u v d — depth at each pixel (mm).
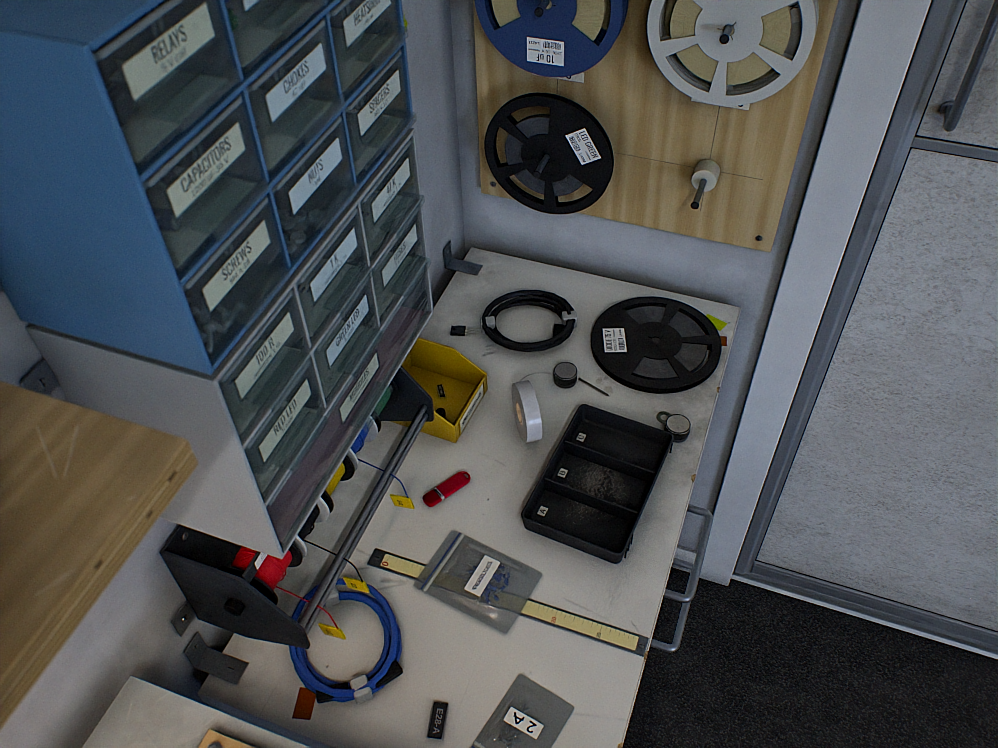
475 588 948
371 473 1076
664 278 1304
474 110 1215
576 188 1182
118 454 407
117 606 763
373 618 945
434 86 1132
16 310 573
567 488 1026
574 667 903
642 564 982
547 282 1308
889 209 1122
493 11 1042
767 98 1038
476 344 1223
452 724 866
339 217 659
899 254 1162
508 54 1058
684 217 1198
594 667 902
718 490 1609
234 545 923
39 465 404
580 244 1315
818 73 995
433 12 1073
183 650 887
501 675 899
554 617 939
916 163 1067
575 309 1267
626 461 1076
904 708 1612
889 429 1385
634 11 1021
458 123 1240
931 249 1140
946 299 1184
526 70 1065
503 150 1227
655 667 1676
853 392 1358
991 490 1399
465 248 1407
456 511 1036
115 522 382
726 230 1188
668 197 1184
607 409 1137
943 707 1612
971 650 1683
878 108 995
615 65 1077
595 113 1134
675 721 1606
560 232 1313
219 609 849
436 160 1201
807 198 1107
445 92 1171
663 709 1621
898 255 1163
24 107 428
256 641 930
